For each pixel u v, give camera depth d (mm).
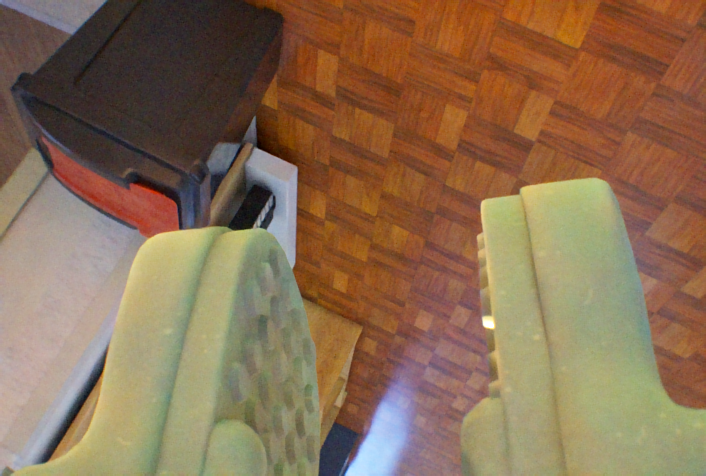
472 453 52
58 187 1985
